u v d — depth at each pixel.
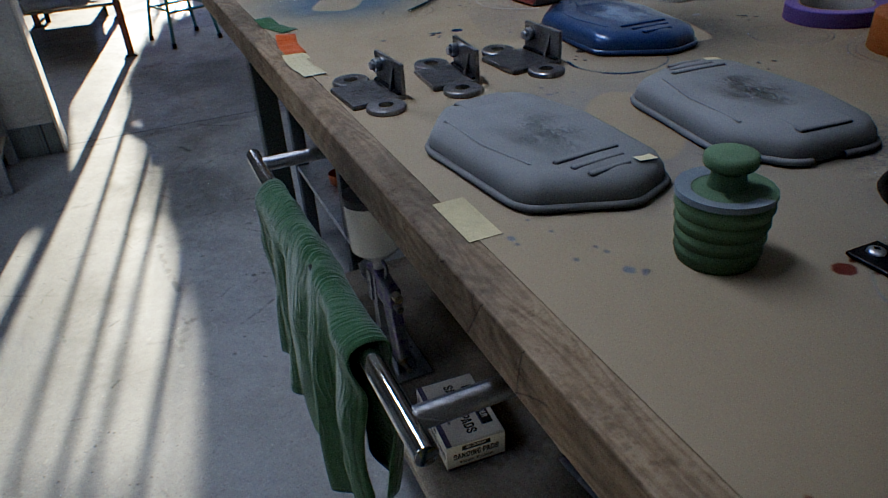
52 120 2.962
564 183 0.480
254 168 0.739
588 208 0.481
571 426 0.335
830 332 0.364
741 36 0.819
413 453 0.396
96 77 3.935
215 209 2.509
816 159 0.526
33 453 1.560
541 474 1.121
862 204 0.474
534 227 0.470
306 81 0.763
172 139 3.098
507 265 0.432
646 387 0.336
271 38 0.923
